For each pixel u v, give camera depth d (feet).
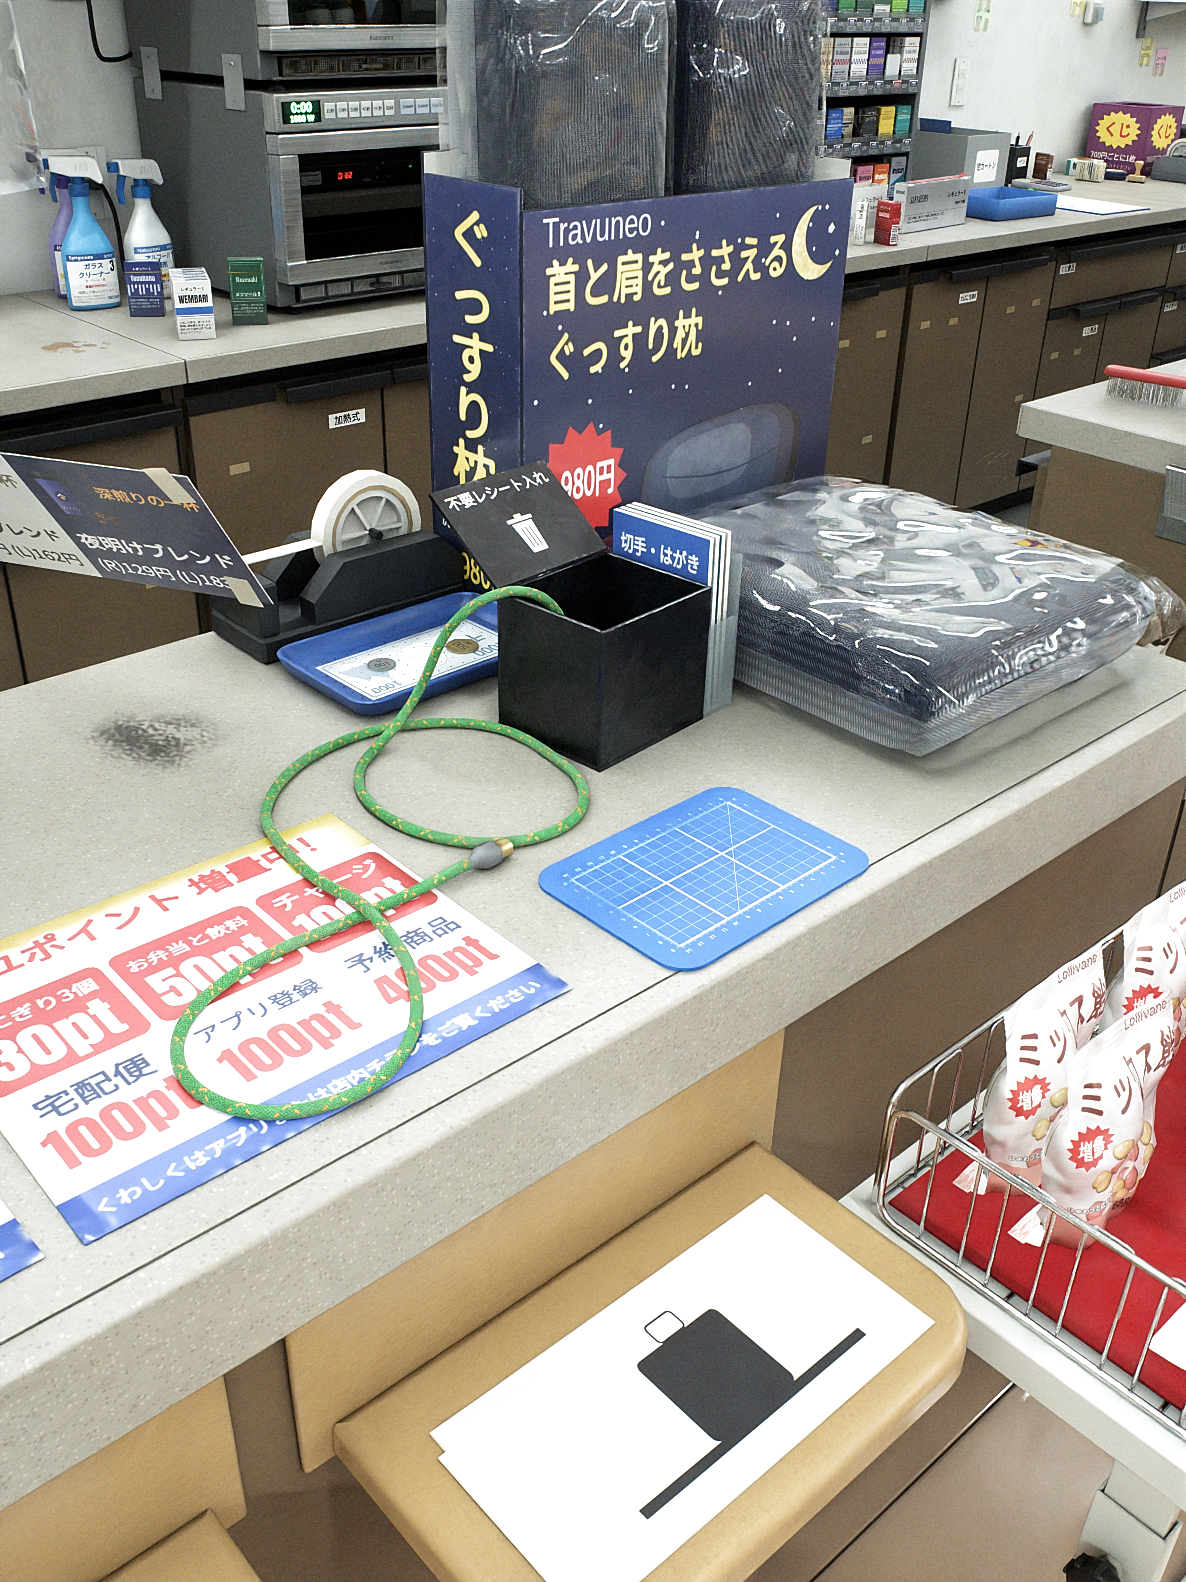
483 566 3.243
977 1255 2.885
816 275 4.141
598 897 2.773
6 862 2.856
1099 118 14.286
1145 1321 2.745
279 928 2.669
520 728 3.355
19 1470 1.881
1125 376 6.135
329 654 3.706
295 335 7.300
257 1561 2.480
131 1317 1.910
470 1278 2.541
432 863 2.882
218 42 7.248
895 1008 3.309
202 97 7.532
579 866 2.867
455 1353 2.558
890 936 2.950
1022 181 13.231
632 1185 2.790
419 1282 2.442
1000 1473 4.589
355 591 3.780
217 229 7.852
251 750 3.283
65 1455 1.928
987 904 3.424
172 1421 2.156
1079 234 11.462
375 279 7.973
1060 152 14.396
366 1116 2.243
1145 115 13.931
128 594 7.222
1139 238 12.219
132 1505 2.170
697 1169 2.938
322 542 3.781
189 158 7.835
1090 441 5.927
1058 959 3.867
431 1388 2.493
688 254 3.774
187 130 7.756
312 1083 2.300
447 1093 2.293
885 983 3.224
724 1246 2.779
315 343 7.241
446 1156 2.235
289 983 2.525
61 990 2.495
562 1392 2.484
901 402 10.938
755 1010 2.699
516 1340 2.585
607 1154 2.684
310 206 7.427
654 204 3.629
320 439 7.621
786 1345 2.578
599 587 3.494
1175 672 3.747
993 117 13.463
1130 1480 2.803
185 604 7.464
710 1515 2.287
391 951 2.613
